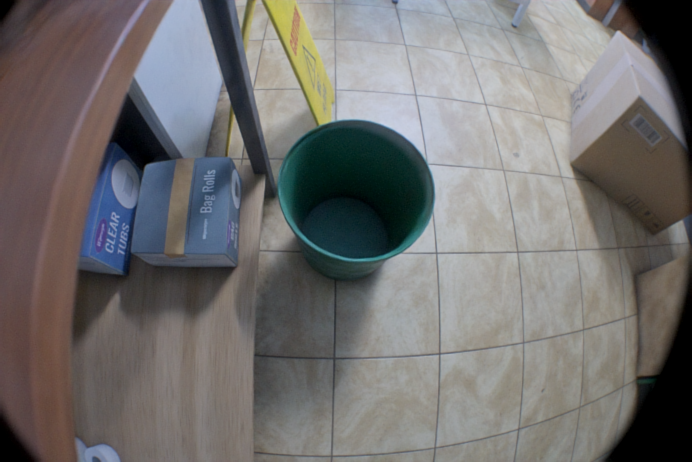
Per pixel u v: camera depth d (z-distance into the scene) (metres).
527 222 1.029
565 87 1.288
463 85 1.233
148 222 0.711
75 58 0.144
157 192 0.737
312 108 0.871
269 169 0.910
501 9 1.496
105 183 0.676
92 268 0.727
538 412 0.797
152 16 0.176
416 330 0.913
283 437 0.801
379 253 0.985
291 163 0.710
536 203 1.055
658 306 0.757
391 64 1.258
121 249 0.756
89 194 0.141
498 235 1.012
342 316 0.928
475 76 1.258
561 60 1.370
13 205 0.111
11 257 0.103
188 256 0.704
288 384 0.859
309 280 0.962
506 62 1.310
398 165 0.783
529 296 0.940
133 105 0.689
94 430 0.632
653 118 0.644
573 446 0.724
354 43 1.299
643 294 0.868
